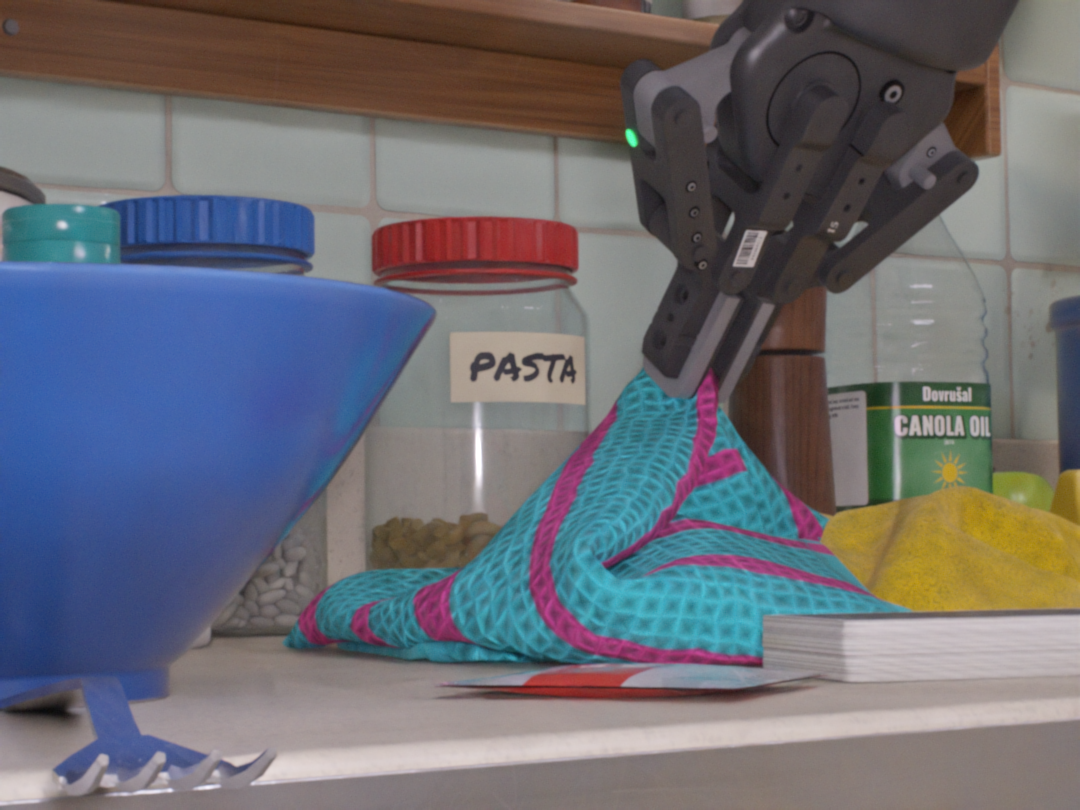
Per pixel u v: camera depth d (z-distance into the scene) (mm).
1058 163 1402
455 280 1029
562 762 401
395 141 1134
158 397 452
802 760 431
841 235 692
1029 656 547
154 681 506
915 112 687
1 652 477
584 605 602
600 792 405
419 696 510
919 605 673
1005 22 654
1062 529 770
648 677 487
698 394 705
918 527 690
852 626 536
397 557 958
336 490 1082
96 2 1036
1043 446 1353
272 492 489
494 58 1157
